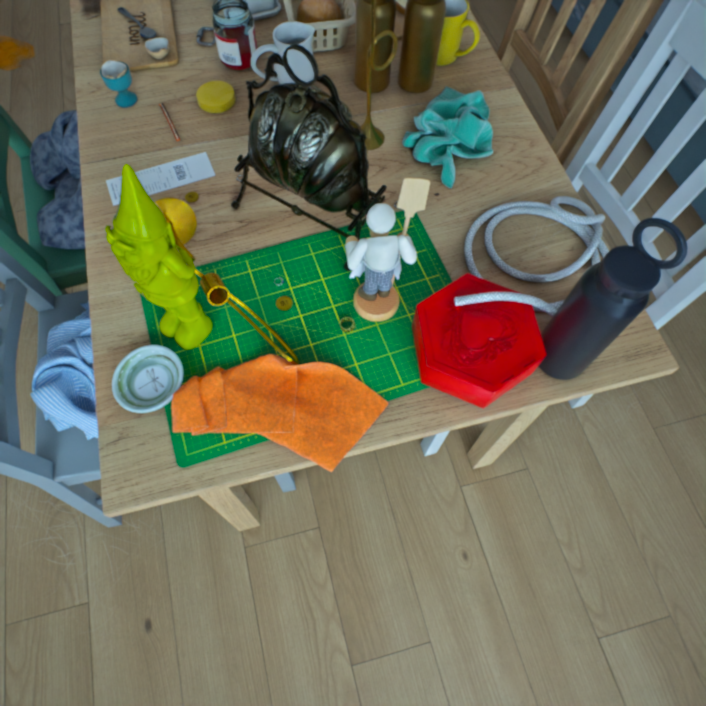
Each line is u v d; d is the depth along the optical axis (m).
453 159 0.935
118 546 1.360
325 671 1.246
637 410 1.535
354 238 0.704
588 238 0.849
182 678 1.236
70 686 1.227
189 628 1.281
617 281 0.567
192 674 1.240
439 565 1.349
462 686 1.236
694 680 1.245
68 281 1.227
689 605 1.315
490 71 1.036
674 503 1.422
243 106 0.986
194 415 0.701
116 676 1.237
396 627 1.287
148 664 1.248
